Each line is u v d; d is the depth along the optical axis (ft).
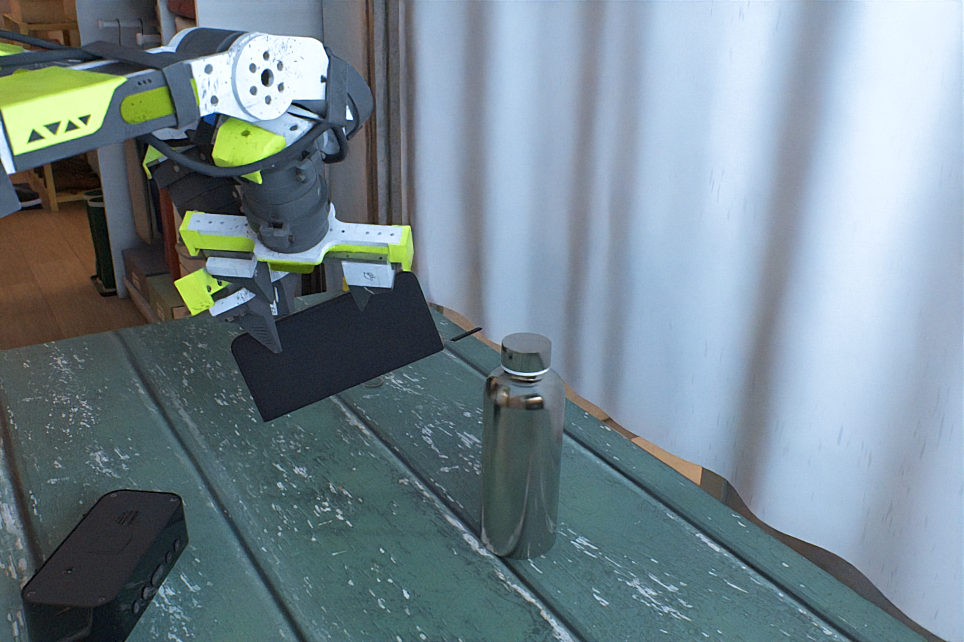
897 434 2.460
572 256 3.569
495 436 2.527
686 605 2.499
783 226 2.645
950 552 2.333
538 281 3.823
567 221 3.569
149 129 1.701
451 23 3.968
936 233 2.258
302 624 2.390
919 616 2.446
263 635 2.348
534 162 3.678
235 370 3.803
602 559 2.680
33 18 13.488
